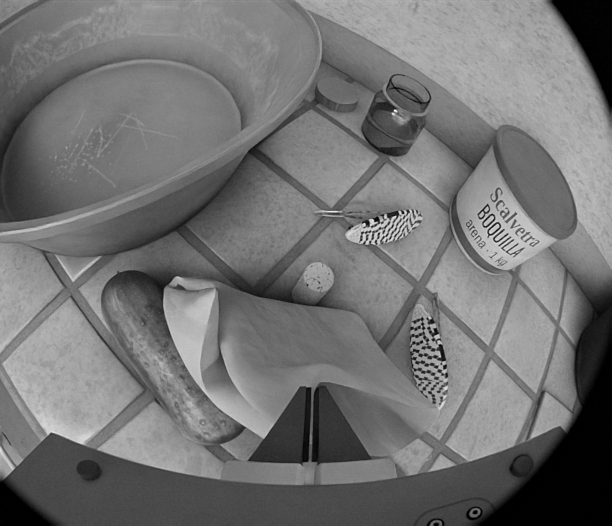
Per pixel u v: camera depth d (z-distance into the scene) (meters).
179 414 0.178
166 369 0.186
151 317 0.202
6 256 0.251
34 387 0.200
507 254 0.267
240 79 0.358
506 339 0.271
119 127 0.340
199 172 0.154
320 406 0.102
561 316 0.293
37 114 0.341
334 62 0.451
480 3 0.239
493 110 0.320
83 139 0.326
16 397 0.192
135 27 0.368
